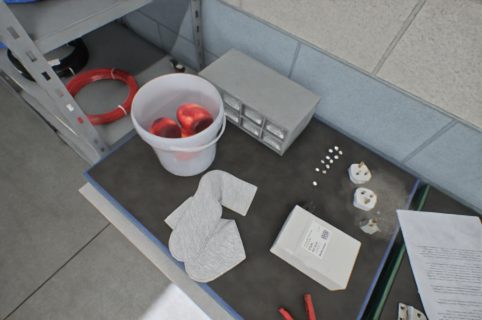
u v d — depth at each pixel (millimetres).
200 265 531
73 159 1748
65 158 1748
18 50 469
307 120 700
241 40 768
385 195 652
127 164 648
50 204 1575
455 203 653
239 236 559
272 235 578
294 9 598
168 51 1067
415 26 473
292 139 678
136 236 589
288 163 682
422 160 654
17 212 1536
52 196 1602
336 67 630
